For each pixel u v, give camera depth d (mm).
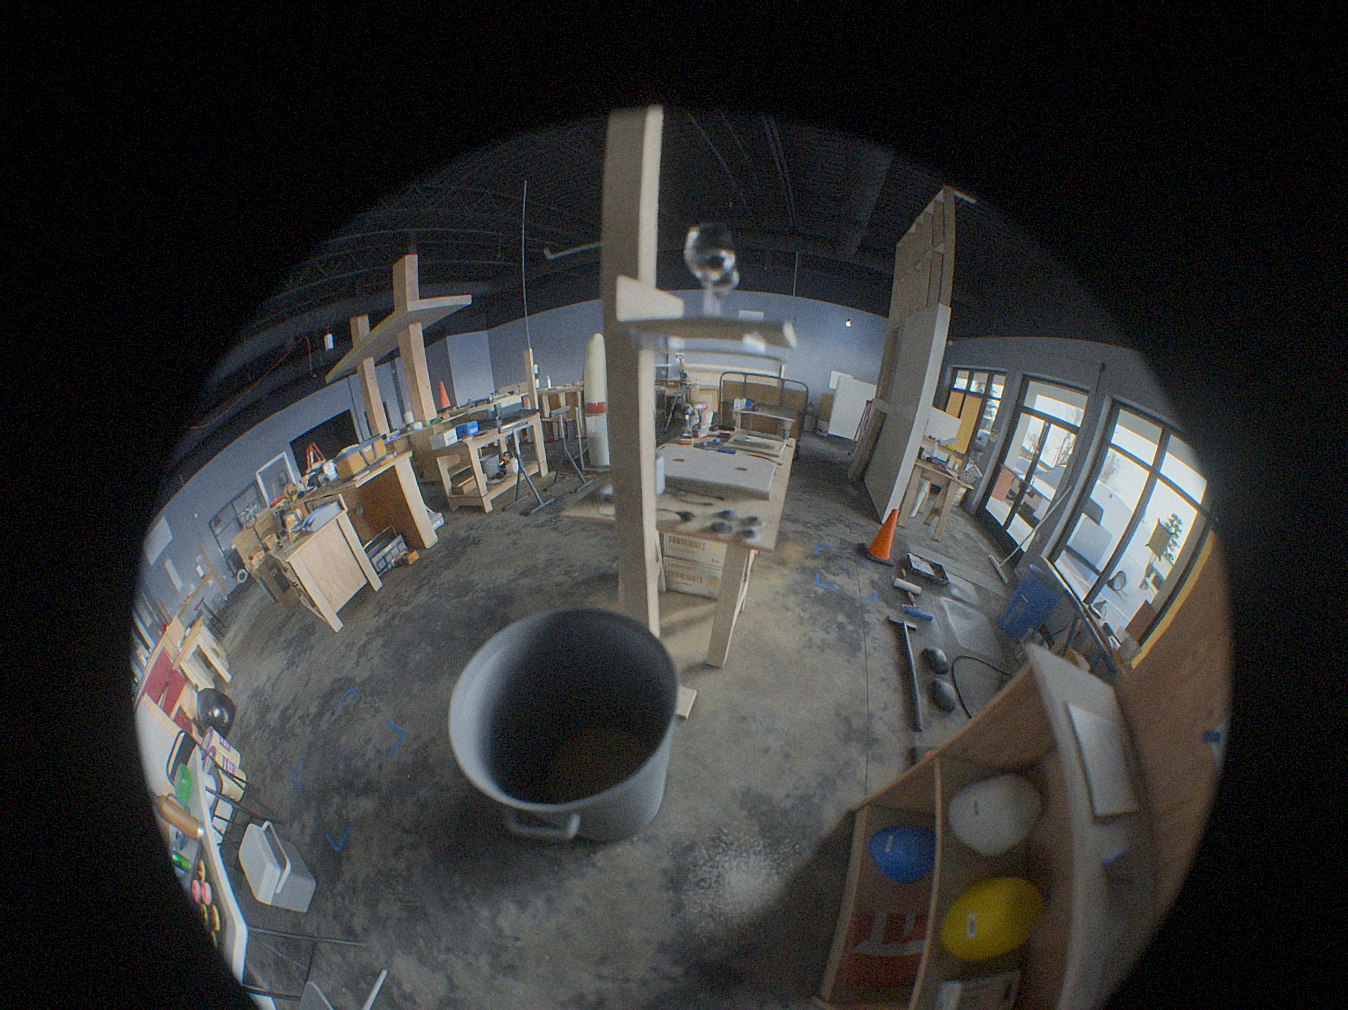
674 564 1883
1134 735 240
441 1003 534
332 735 1209
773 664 1669
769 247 2265
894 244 1619
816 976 742
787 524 2697
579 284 4713
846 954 713
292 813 834
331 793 996
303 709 1275
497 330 5875
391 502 2113
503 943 783
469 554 2348
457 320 4731
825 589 2103
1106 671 1184
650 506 835
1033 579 1580
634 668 992
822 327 4549
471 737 705
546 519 2687
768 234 2017
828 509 3016
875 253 1712
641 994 719
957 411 4059
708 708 1493
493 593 2003
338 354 2307
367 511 2319
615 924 892
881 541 2318
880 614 1969
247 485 2228
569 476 3441
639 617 1107
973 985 267
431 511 2866
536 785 1049
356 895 720
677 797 1223
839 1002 593
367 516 2383
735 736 1404
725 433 1960
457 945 732
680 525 1027
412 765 1198
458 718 676
